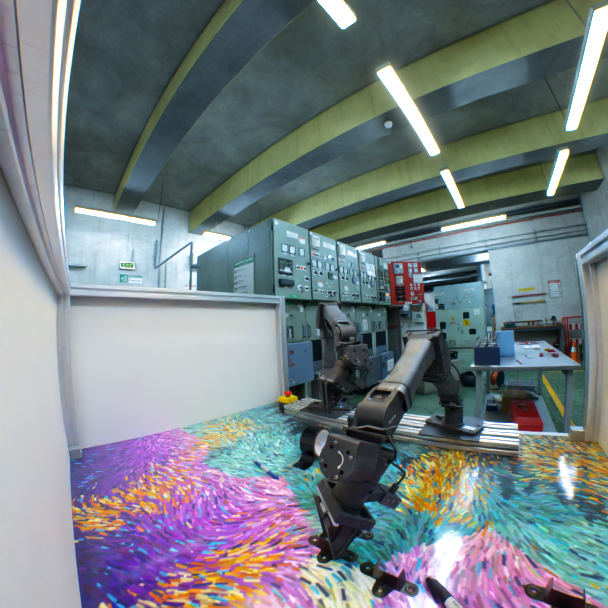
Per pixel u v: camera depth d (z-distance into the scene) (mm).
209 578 272
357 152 4111
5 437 128
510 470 472
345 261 3781
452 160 3638
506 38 1508
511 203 4560
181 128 2522
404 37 1890
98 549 281
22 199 148
